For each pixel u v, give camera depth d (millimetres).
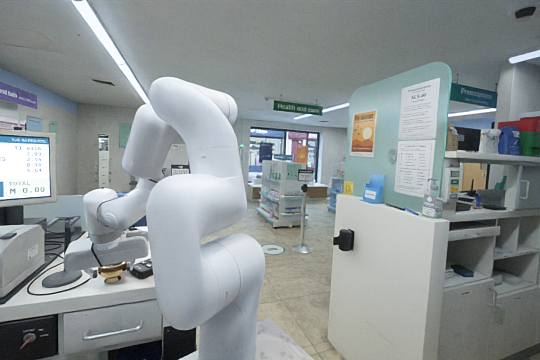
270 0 1464
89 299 642
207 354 360
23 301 604
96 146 5506
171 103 368
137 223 2241
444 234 1073
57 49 2373
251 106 4832
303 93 3628
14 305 589
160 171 562
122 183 5742
